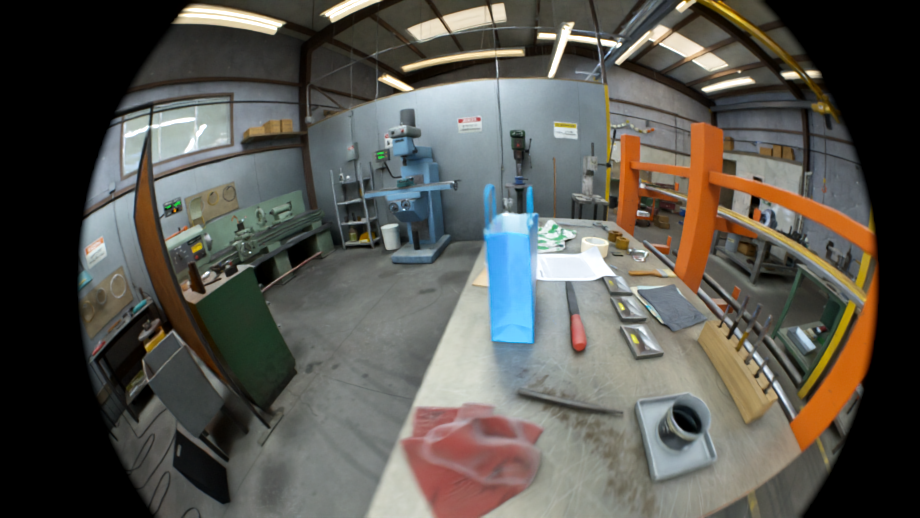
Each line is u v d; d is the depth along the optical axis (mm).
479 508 206
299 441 978
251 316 1101
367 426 1159
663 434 230
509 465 233
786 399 209
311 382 1416
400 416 1241
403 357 1696
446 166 3499
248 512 443
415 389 1431
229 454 703
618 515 165
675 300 536
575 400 335
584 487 214
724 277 2390
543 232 1113
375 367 1598
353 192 3913
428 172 3111
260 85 2067
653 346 407
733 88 2820
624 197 1209
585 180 2872
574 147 3044
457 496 222
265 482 661
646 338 431
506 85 2768
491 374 415
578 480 225
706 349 365
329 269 3333
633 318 499
